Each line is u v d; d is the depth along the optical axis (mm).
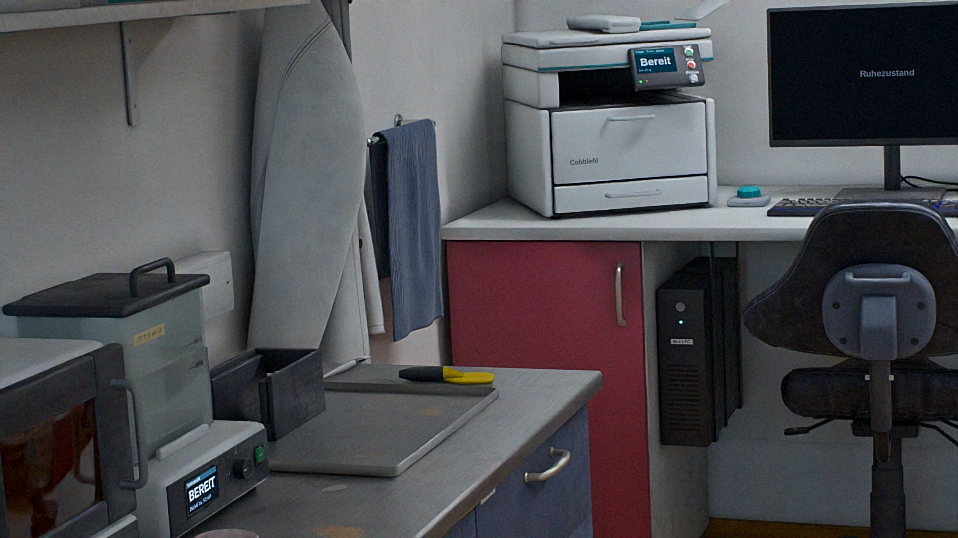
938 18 3807
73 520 1747
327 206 2988
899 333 3437
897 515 3834
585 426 2748
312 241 2983
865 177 4218
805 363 4301
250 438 2154
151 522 1967
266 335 2968
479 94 4182
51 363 1746
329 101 2978
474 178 4154
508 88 4153
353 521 2057
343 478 2233
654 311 3872
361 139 3009
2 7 2028
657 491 3916
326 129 2978
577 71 4174
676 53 3852
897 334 3438
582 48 3834
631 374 3814
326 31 2980
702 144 3909
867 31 3863
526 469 2459
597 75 4185
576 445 2700
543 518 2539
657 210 3953
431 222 3592
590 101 4008
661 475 3951
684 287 3862
